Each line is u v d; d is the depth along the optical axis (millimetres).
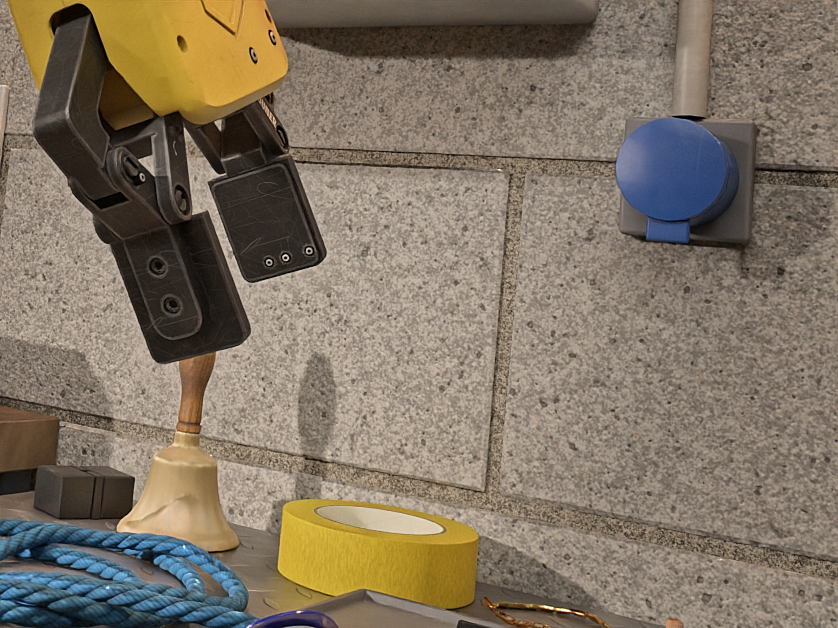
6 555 730
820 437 742
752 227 779
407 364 886
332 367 917
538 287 846
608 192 830
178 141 377
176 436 868
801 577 736
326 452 909
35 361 1068
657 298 803
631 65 832
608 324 817
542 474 826
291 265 450
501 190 868
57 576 630
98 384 1028
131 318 1021
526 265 853
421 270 891
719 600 757
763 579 746
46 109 346
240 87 393
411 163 911
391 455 882
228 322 371
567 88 853
